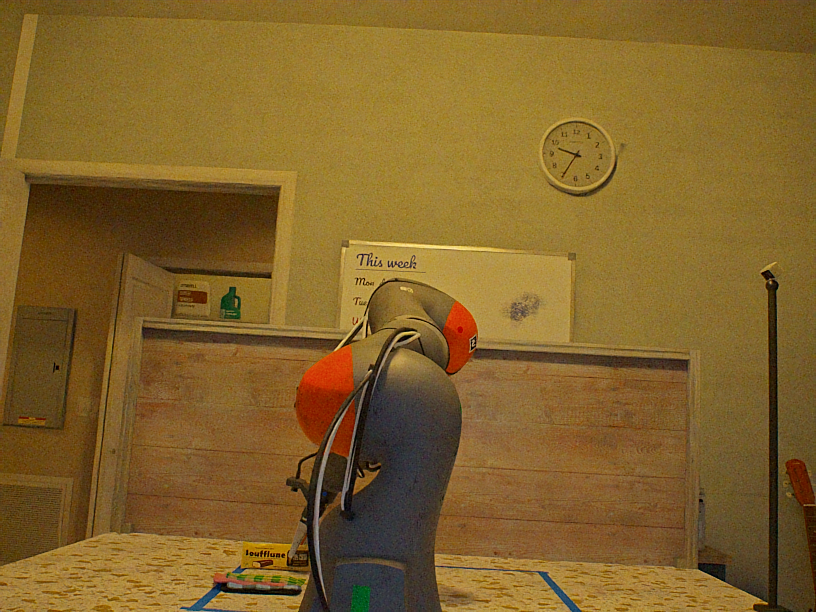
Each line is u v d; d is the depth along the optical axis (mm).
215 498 2299
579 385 2344
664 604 1706
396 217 3159
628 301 3095
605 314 3088
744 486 2975
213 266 5023
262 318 6062
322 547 1125
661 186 3170
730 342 3065
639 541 2270
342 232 3152
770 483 1697
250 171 3180
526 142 3205
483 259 3116
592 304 3095
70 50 3292
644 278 3110
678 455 2308
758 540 2942
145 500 2300
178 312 5861
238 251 5051
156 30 3302
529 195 3169
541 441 2319
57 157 3216
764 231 3136
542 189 3172
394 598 1028
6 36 3194
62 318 4965
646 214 3152
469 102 3235
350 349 1206
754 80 3241
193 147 3216
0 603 1338
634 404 2334
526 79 3249
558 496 2292
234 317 5869
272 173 3178
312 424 1151
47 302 5010
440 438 1130
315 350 2368
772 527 1678
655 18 3080
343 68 3265
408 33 3288
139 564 1802
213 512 2293
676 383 2343
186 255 5051
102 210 5105
